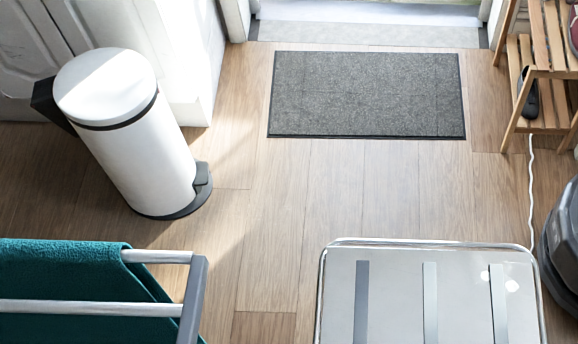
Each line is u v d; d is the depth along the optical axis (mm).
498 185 1748
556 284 1491
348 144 1802
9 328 746
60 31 1437
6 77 1579
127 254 559
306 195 1718
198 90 1688
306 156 1779
